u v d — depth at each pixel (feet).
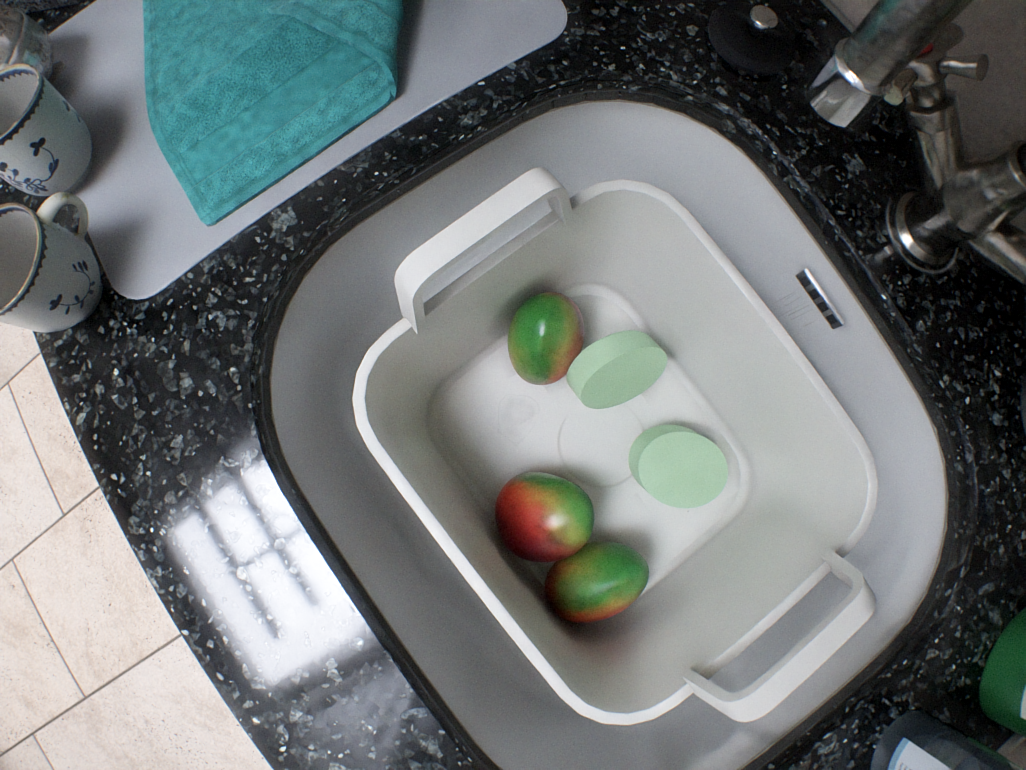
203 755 3.666
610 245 1.495
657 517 1.655
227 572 0.987
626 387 1.603
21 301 0.819
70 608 3.796
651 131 1.338
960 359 1.039
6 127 0.953
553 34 1.122
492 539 1.479
